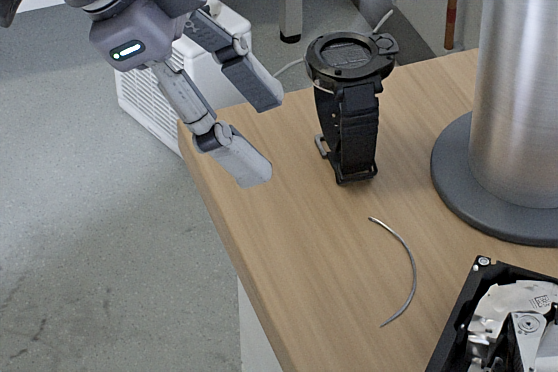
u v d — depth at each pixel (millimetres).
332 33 753
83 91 2099
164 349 1636
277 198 754
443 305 684
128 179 1915
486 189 748
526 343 630
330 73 722
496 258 715
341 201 753
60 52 2192
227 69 619
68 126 2020
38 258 1770
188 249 1792
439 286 696
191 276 1748
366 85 725
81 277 1741
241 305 894
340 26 2273
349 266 708
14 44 2210
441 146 784
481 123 732
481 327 642
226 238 742
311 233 730
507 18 676
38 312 1684
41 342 1640
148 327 1667
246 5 2326
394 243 724
